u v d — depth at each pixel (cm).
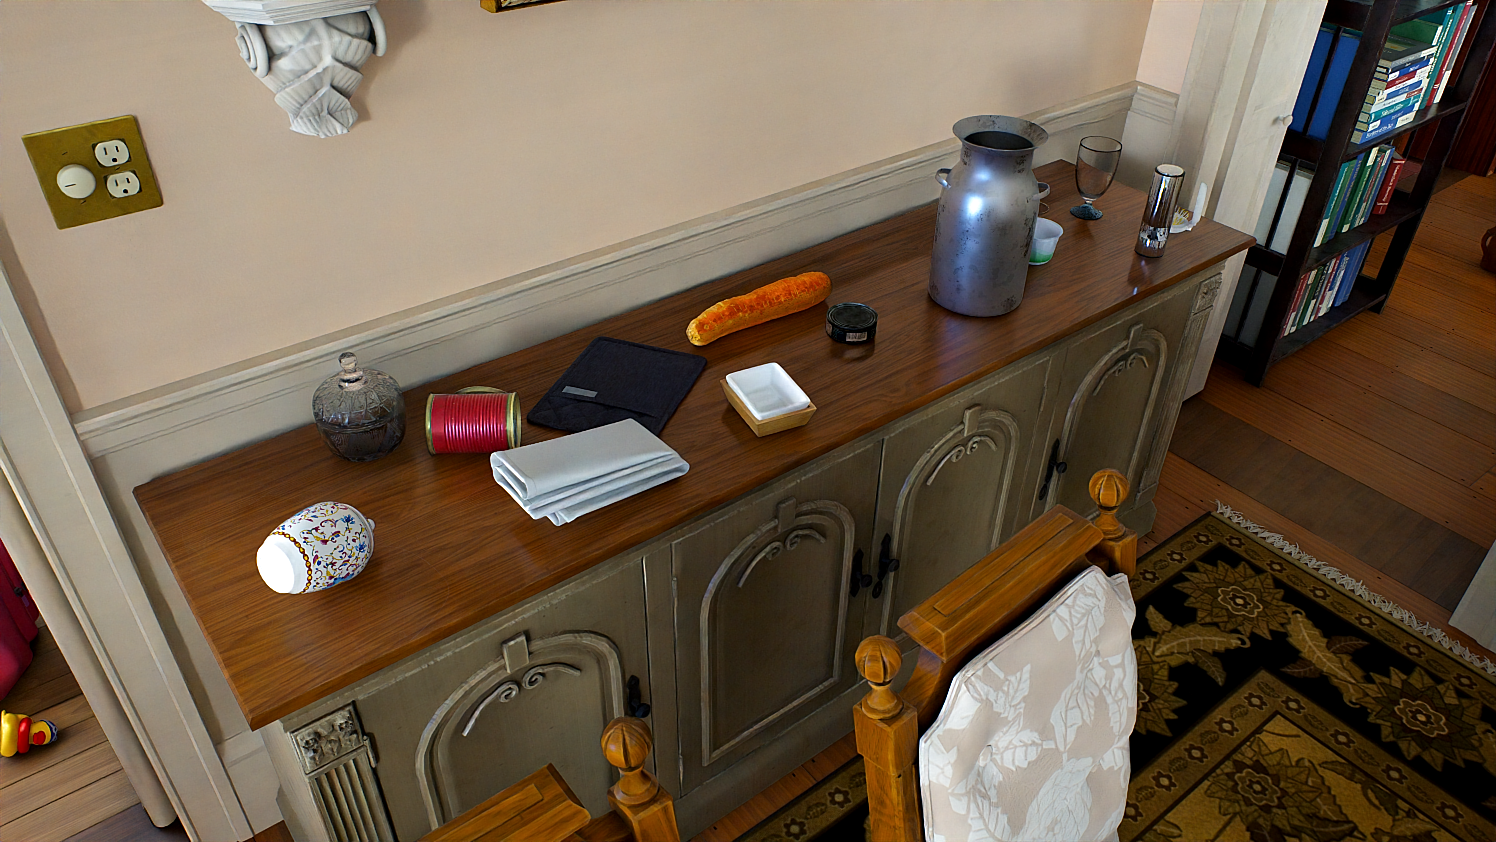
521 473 136.0
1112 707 110.0
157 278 136.1
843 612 187.6
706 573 158.3
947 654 93.1
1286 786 200.7
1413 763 205.4
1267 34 233.1
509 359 171.8
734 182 188.6
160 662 160.8
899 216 216.9
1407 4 261.3
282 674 119.6
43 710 210.2
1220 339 313.5
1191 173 246.5
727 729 183.3
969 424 182.7
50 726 202.4
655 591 152.8
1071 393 202.8
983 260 178.2
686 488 146.9
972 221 175.0
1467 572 249.5
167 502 142.4
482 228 161.7
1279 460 282.3
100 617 152.2
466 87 149.5
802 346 176.7
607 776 167.0
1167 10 238.2
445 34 144.1
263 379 149.6
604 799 170.1
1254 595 240.9
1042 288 194.1
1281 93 252.8
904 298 190.1
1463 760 206.2
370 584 131.0
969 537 204.9
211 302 141.8
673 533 148.7
